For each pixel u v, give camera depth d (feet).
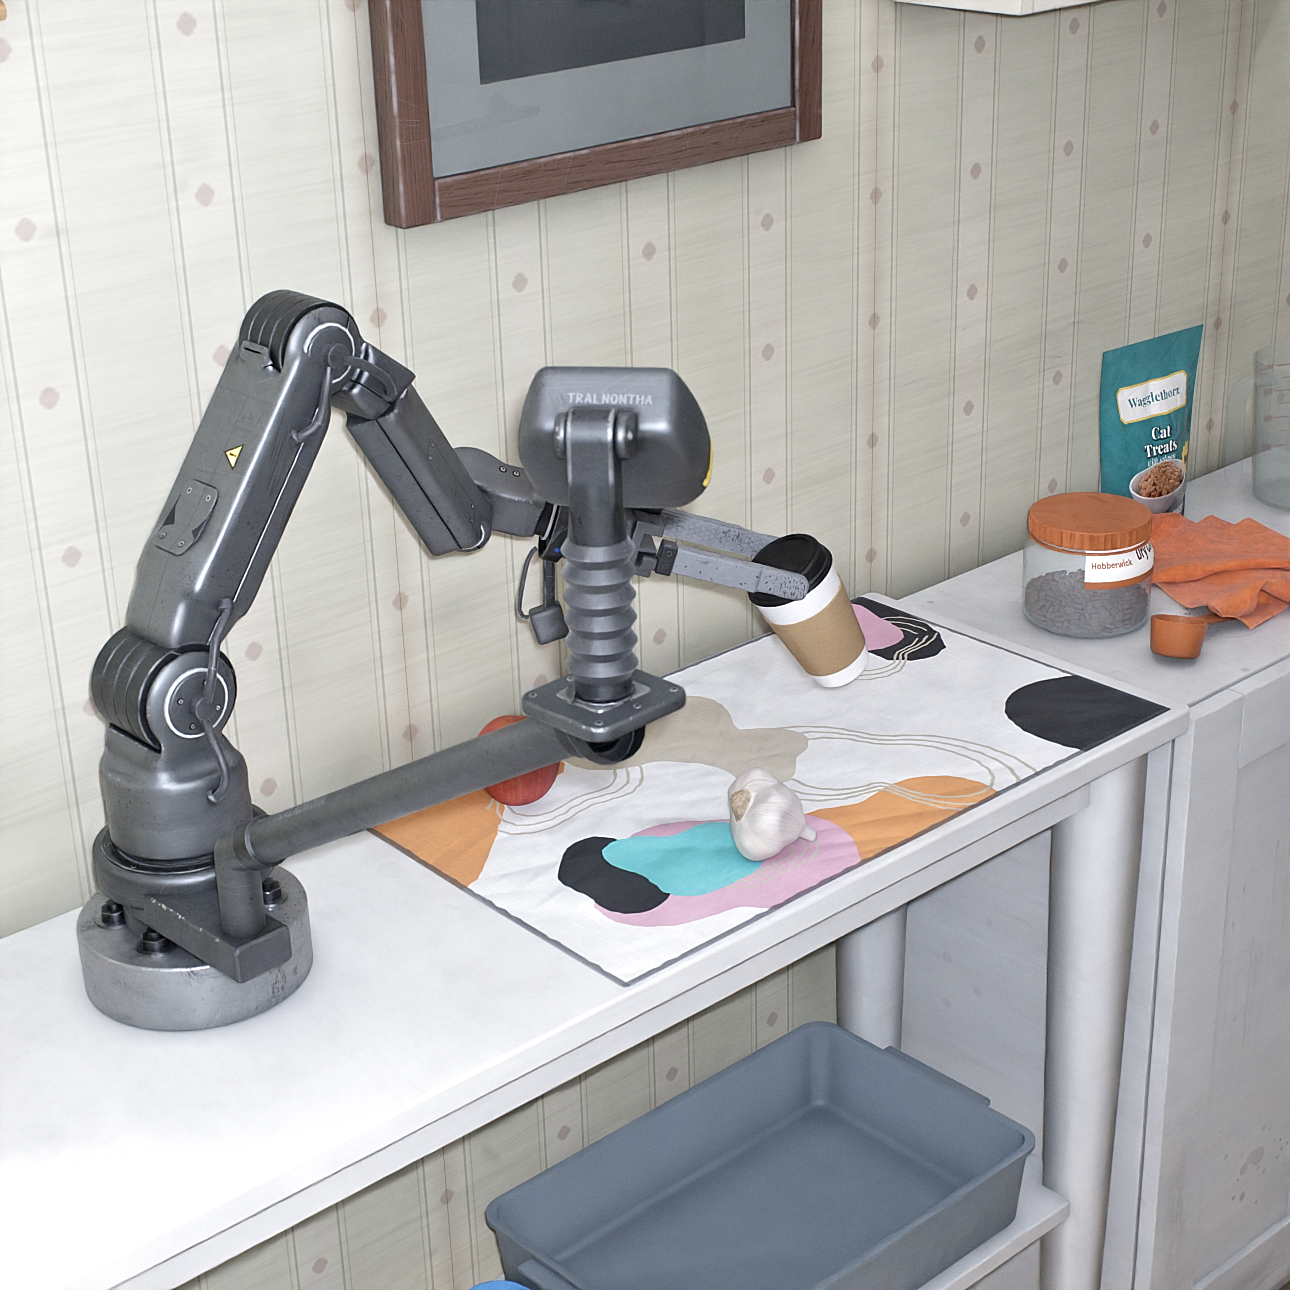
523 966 4.808
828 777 5.567
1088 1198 6.446
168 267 4.848
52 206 4.627
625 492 3.555
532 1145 6.450
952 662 6.177
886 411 6.571
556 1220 6.239
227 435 4.498
